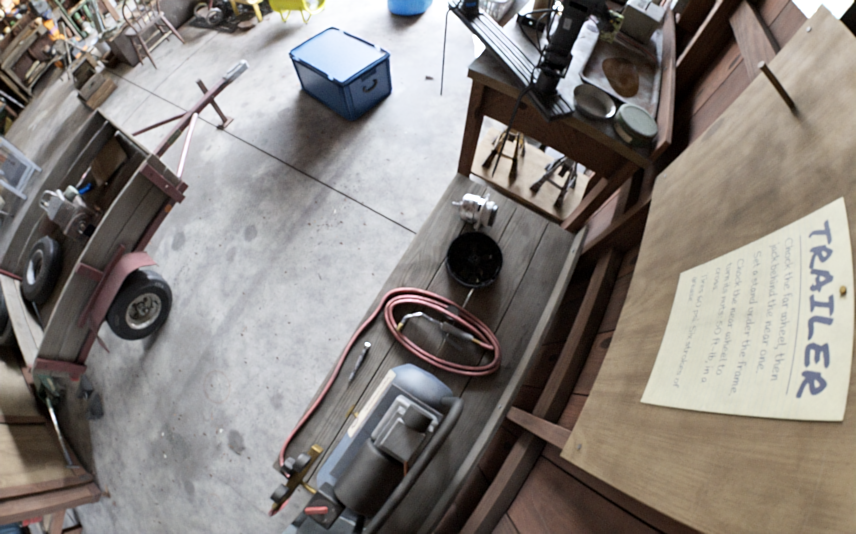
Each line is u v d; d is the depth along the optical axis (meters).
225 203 1.659
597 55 0.888
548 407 0.751
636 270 0.570
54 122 2.035
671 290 0.416
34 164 1.662
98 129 1.265
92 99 1.906
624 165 0.814
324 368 1.387
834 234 0.146
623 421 0.364
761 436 0.152
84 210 1.076
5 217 1.597
